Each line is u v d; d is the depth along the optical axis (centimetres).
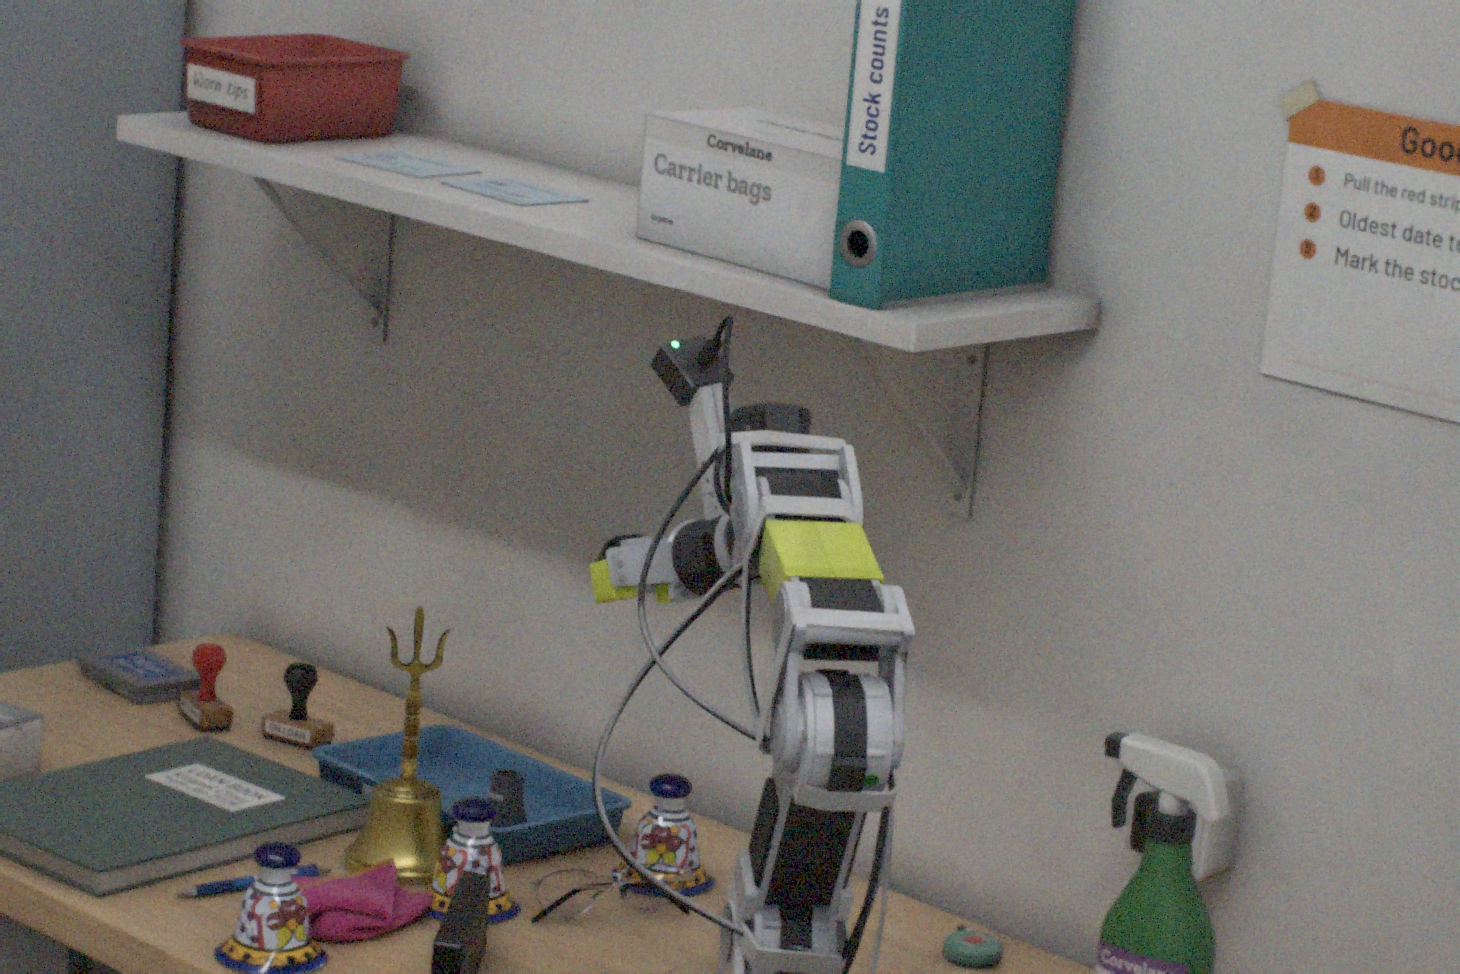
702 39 327.4
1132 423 300.2
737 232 301.5
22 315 366.1
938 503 314.9
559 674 348.4
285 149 337.5
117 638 383.3
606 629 343.5
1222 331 293.3
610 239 308.2
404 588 361.7
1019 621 310.3
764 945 261.3
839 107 317.5
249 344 373.5
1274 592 292.6
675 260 301.7
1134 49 296.0
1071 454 304.7
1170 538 298.9
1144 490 300.1
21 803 316.6
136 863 305.5
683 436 334.2
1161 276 296.7
